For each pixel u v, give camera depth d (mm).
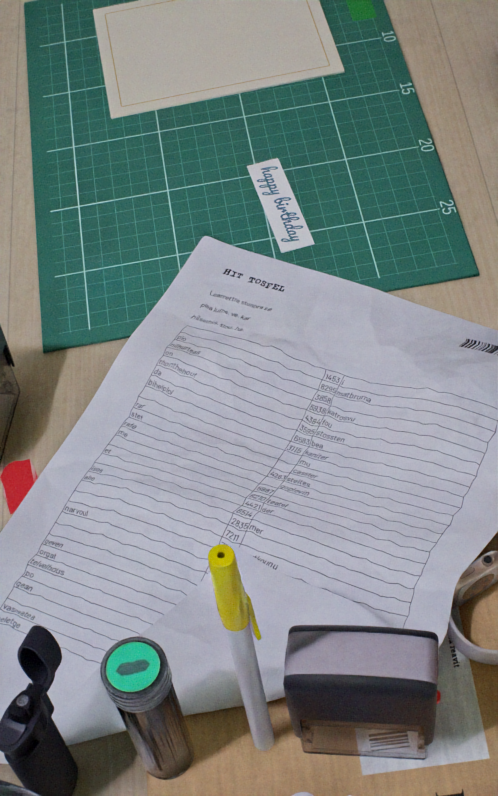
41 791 491
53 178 736
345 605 531
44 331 667
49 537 592
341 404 618
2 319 677
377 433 602
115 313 669
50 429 631
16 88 791
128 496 591
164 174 728
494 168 709
